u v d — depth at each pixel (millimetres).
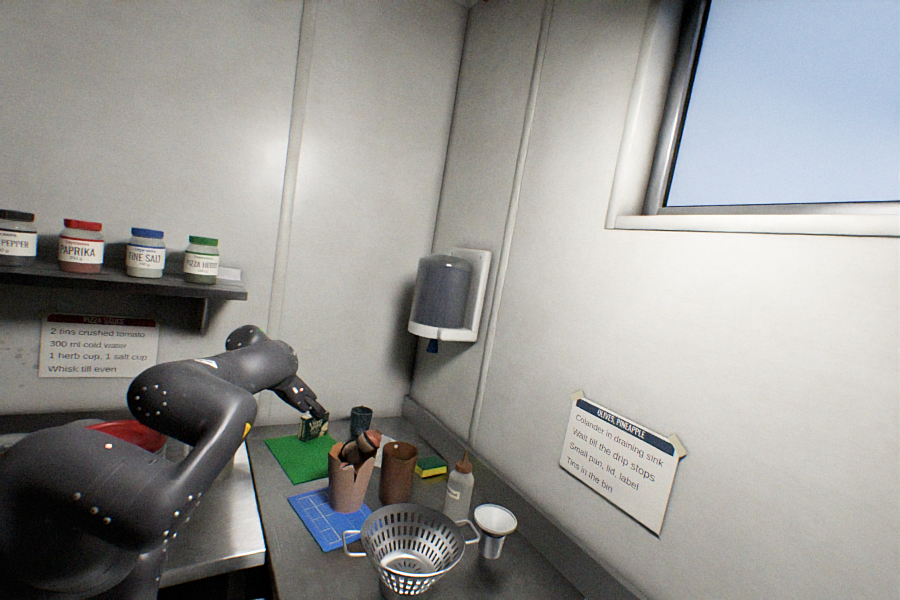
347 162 1539
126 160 1221
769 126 842
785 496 683
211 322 1410
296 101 1414
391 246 1687
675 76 994
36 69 1095
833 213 727
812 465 657
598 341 1018
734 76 906
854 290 631
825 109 768
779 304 710
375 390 1770
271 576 908
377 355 1744
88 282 1006
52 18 1093
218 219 1365
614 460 950
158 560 605
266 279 1473
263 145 1391
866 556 598
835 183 747
